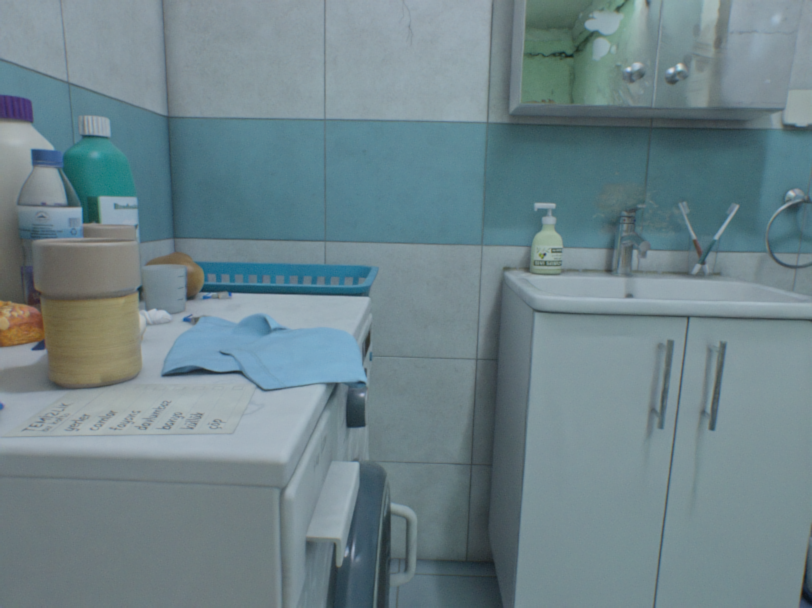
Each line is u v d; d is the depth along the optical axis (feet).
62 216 1.967
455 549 5.091
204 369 1.676
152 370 1.653
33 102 2.927
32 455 1.132
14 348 1.853
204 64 4.394
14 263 2.088
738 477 3.463
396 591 4.693
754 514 3.504
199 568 1.167
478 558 5.102
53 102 3.083
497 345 4.735
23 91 2.854
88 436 1.186
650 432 3.426
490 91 4.370
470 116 4.408
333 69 4.373
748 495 3.482
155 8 4.213
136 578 1.176
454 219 4.556
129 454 1.129
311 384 1.564
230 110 4.452
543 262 4.303
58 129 3.130
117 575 1.176
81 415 1.295
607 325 3.313
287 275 4.410
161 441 1.171
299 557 1.236
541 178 4.478
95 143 2.581
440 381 4.807
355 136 4.461
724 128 4.372
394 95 4.396
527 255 4.591
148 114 4.150
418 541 5.087
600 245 4.559
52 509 1.152
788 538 3.526
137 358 1.578
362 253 4.628
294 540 1.183
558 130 4.407
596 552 3.583
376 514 2.038
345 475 1.602
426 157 4.475
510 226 4.553
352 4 4.284
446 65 4.344
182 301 2.772
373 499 2.094
